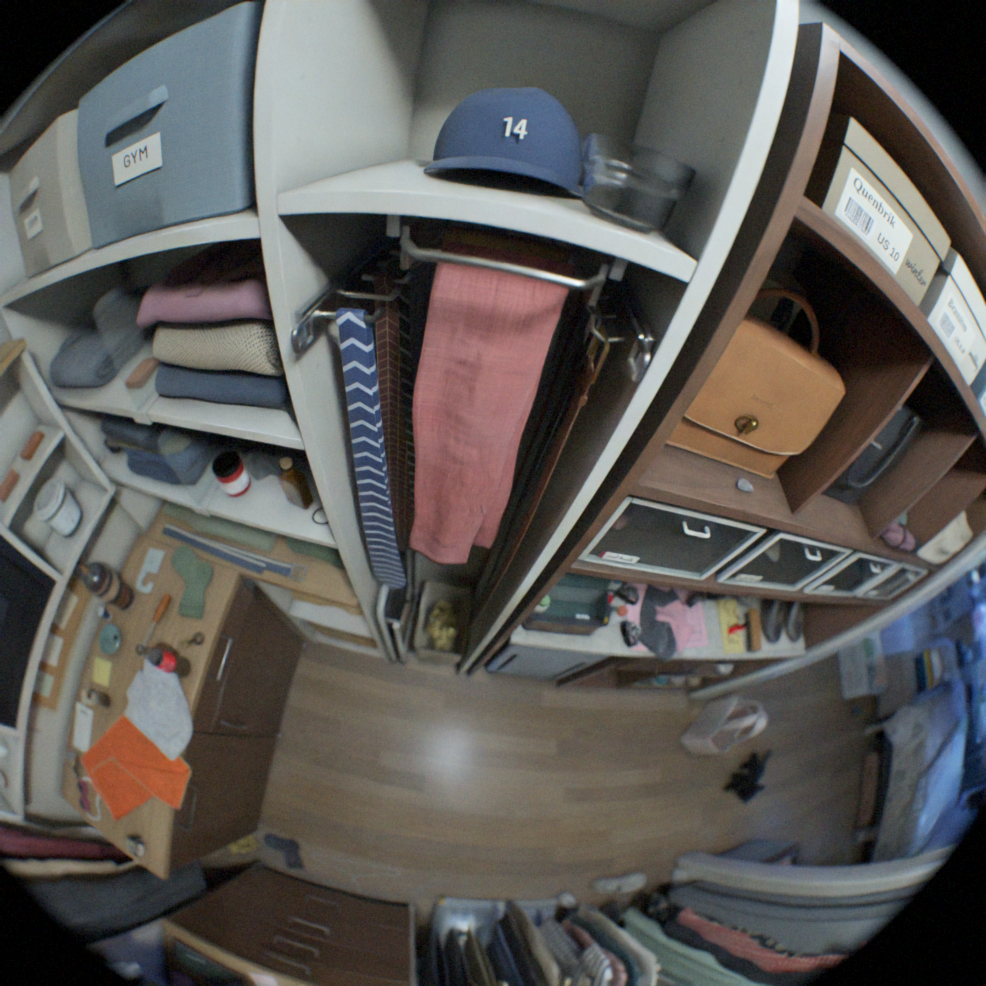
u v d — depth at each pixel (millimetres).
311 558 973
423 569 1624
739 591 626
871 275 153
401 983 318
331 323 399
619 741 1508
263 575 918
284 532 672
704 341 274
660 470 450
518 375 367
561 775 1395
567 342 497
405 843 1124
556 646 959
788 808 1144
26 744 266
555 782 1372
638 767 1422
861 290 278
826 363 349
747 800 1139
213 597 850
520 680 1671
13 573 327
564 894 961
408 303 479
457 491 531
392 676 1607
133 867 300
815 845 875
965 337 120
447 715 1530
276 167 189
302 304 319
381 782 1294
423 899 941
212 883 724
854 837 725
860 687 1442
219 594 859
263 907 535
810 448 418
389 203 216
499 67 293
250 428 446
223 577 890
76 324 475
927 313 149
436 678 1631
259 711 1098
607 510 475
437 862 1080
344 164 278
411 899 933
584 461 450
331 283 353
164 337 378
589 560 625
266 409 470
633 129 342
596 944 454
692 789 1328
